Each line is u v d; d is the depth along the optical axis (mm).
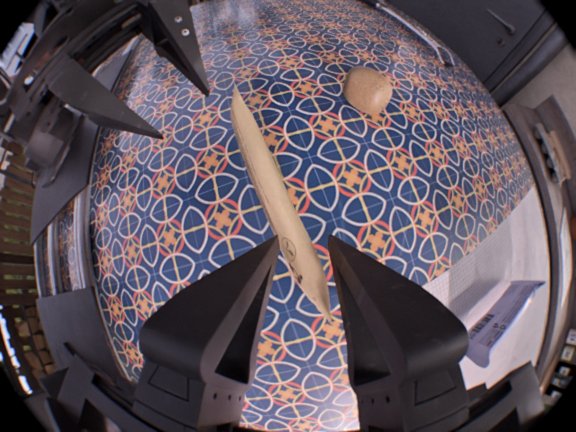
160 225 149
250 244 143
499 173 150
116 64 199
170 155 163
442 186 148
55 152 141
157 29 60
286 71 182
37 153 101
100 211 155
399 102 170
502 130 167
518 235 130
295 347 125
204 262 141
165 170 160
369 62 186
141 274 140
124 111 58
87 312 104
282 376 119
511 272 121
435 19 444
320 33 204
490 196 144
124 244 146
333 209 147
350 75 132
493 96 396
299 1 248
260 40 202
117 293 135
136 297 135
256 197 151
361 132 161
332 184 151
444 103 172
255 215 148
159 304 134
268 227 146
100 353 94
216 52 200
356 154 156
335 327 128
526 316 98
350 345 58
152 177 159
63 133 145
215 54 199
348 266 64
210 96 178
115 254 144
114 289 136
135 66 220
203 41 213
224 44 205
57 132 129
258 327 66
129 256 143
